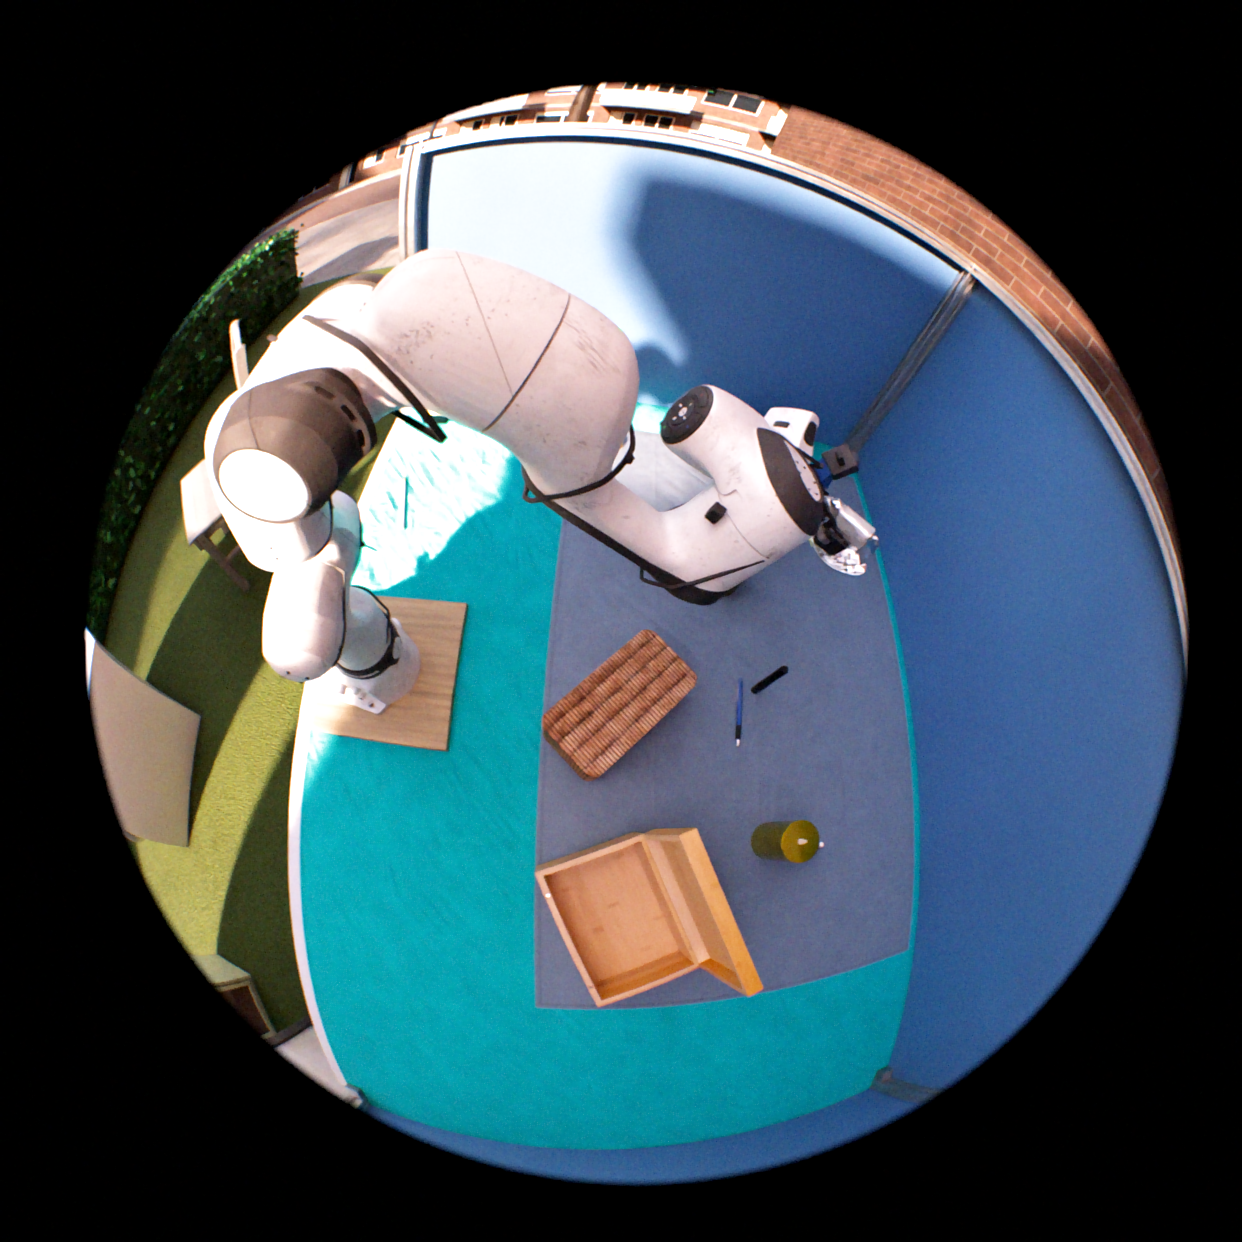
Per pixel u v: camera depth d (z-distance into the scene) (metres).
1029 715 0.606
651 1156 0.401
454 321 0.183
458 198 0.550
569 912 0.684
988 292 0.554
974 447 0.756
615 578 0.948
